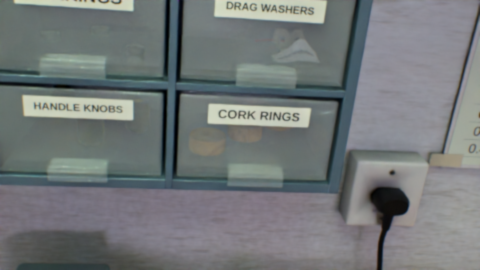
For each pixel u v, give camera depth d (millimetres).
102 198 591
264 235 631
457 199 636
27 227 597
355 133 587
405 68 561
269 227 627
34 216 592
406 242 655
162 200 599
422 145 601
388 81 565
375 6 530
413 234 651
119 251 621
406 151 602
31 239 604
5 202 581
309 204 619
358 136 589
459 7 539
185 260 636
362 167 568
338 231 639
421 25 543
